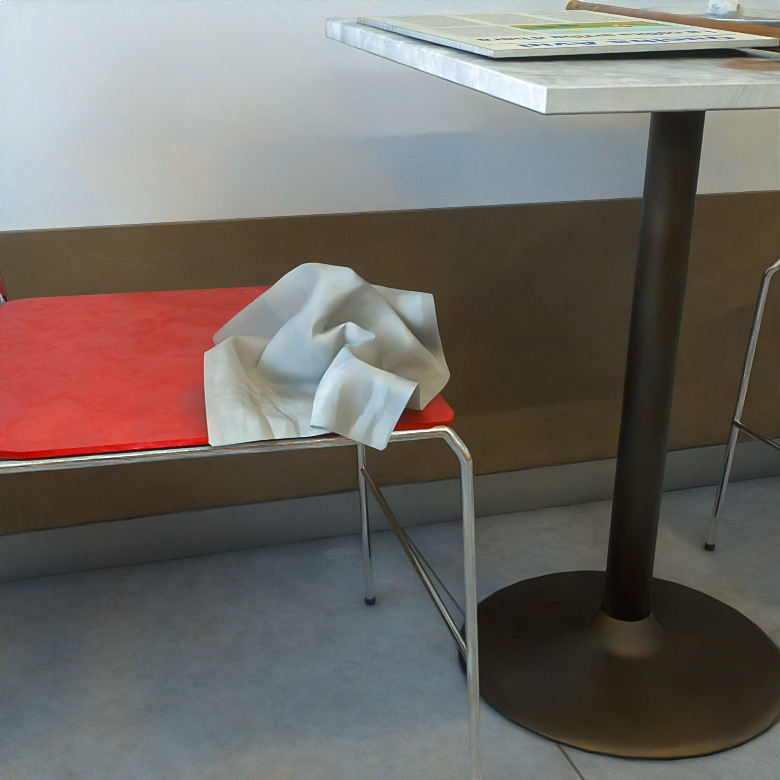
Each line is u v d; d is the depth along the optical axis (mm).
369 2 1559
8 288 1528
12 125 1473
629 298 1827
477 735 1171
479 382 1795
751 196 1832
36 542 1654
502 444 1846
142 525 1696
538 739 1370
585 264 1782
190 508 1717
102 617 1584
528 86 927
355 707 1418
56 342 1220
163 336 1245
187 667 1484
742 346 1926
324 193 1629
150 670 1477
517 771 1318
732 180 1826
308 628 1571
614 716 1379
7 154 1483
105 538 1685
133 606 1611
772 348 1946
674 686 1425
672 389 1379
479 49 1058
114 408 1064
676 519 1882
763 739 1380
